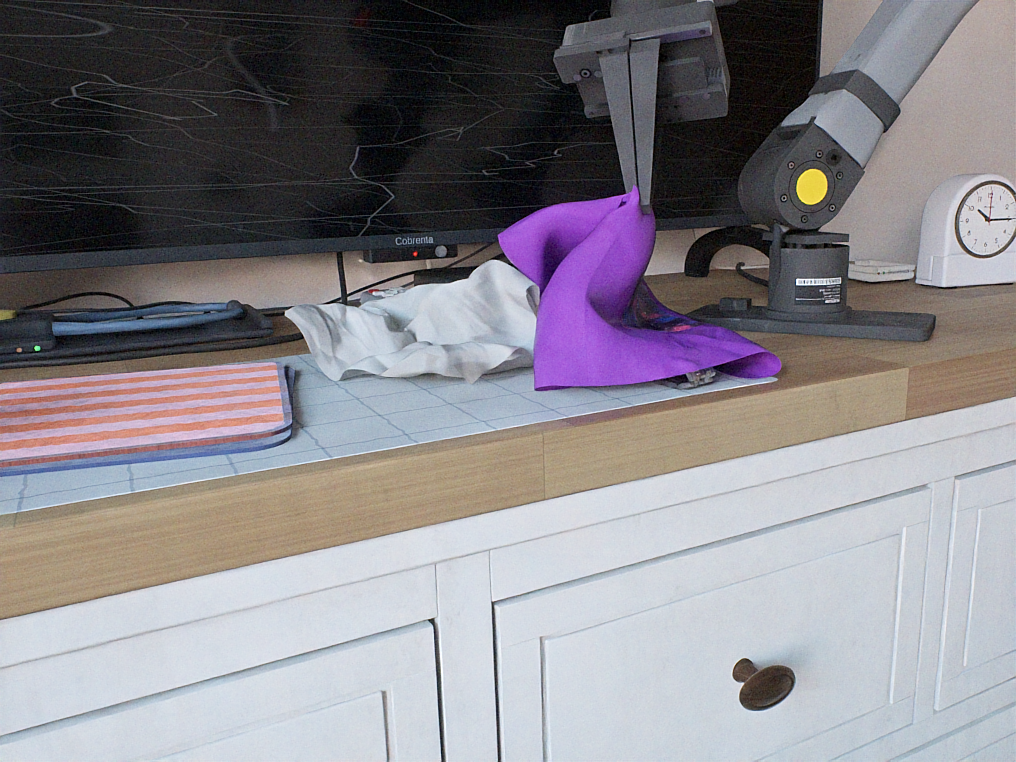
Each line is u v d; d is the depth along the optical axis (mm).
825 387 510
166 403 484
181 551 354
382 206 778
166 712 372
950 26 638
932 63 1275
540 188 848
